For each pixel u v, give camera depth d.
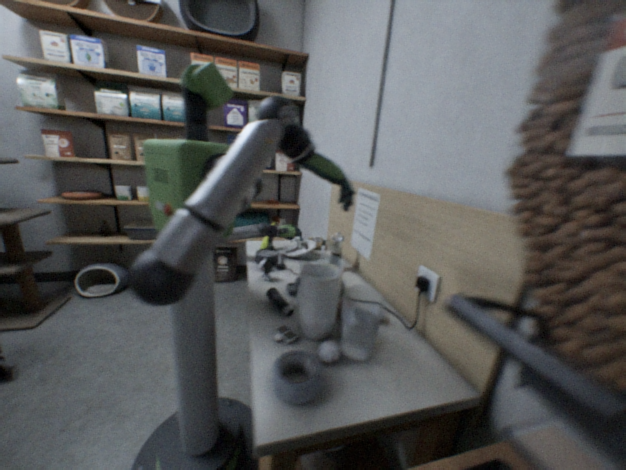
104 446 1.141
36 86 1.838
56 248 2.387
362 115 1.236
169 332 1.887
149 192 0.813
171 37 2.036
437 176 0.762
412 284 0.842
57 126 2.138
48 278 2.433
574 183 0.190
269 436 0.475
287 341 0.712
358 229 1.230
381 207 1.027
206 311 0.871
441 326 0.720
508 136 0.559
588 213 0.183
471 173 0.649
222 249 2.636
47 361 1.559
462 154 0.675
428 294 0.758
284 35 2.373
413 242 0.836
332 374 0.624
